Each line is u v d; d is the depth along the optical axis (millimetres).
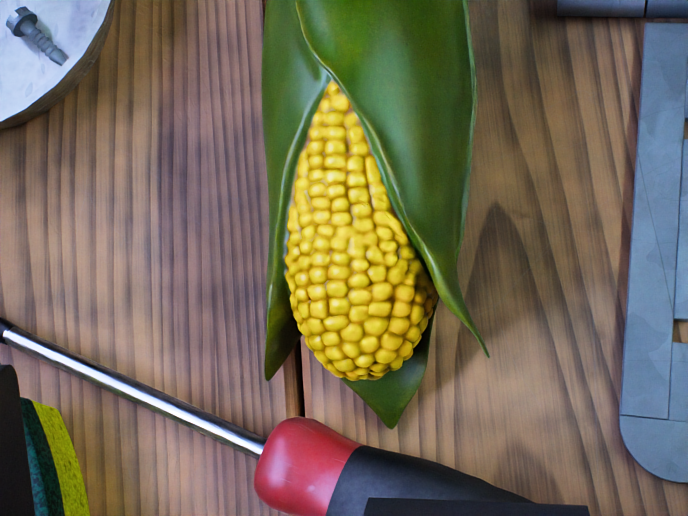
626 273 291
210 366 308
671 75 300
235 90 332
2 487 108
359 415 296
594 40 312
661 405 276
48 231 332
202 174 326
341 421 296
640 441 274
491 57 317
